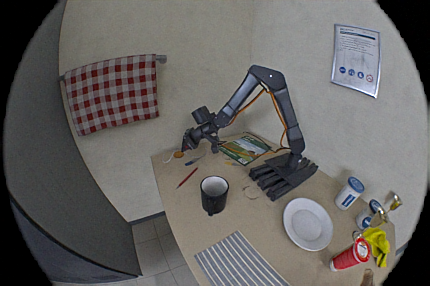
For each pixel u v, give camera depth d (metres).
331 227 0.229
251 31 0.627
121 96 0.395
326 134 0.471
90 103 0.323
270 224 0.300
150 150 0.668
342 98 0.353
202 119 0.483
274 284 0.146
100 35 0.242
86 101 0.306
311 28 0.326
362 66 0.207
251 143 0.745
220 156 0.615
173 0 0.317
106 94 0.346
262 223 0.305
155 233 0.806
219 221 0.314
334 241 0.197
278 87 0.326
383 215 0.104
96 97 0.330
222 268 0.195
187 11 0.390
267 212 0.338
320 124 0.489
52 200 0.138
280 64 0.578
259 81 0.335
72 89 0.238
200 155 0.614
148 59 0.386
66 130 0.296
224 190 0.356
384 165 0.205
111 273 0.253
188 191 0.409
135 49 0.382
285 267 0.179
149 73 0.419
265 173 0.484
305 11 0.290
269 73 0.315
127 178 0.645
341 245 0.175
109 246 0.357
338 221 0.253
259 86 0.766
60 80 0.187
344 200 0.279
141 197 0.763
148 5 0.279
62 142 0.261
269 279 0.160
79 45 0.198
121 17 0.250
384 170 0.204
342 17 0.159
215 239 0.265
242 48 0.670
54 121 0.207
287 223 0.281
